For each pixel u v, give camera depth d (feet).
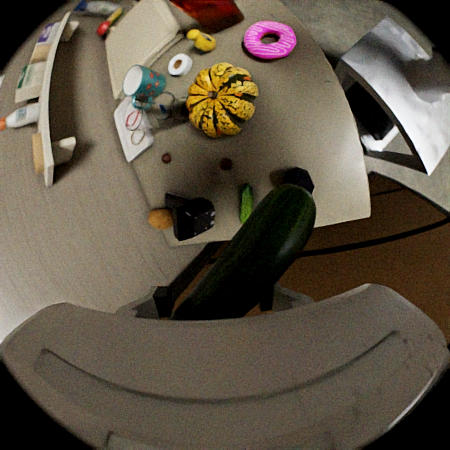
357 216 0.902
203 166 1.244
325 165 0.884
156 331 0.168
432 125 0.519
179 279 1.899
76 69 0.771
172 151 1.303
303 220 0.239
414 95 0.520
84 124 1.056
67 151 0.794
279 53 0.611
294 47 0.606
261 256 0.255
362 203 0.856
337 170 0.861
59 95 0.708
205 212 1.222
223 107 0.744
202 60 0.860
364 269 0.876
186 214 1.115
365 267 0.885
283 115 0.864
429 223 0.719
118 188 1.415
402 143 1.996
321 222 1.038
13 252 0.420
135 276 1.410
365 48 0.573
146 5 0.521
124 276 1.306
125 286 1.286
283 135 0.920
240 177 1.160
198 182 1.324
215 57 0.821
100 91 1.157
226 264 0.283
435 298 0.287
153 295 0.302
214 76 0.660
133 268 1.413
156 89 1.009
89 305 0.922
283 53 0.606
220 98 0.734
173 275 1.834
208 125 0.813
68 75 0.710
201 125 0.849
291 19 0.475
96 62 0.982
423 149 0.721
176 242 1.765
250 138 1.014
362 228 1.290
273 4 0.426
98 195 1.215
